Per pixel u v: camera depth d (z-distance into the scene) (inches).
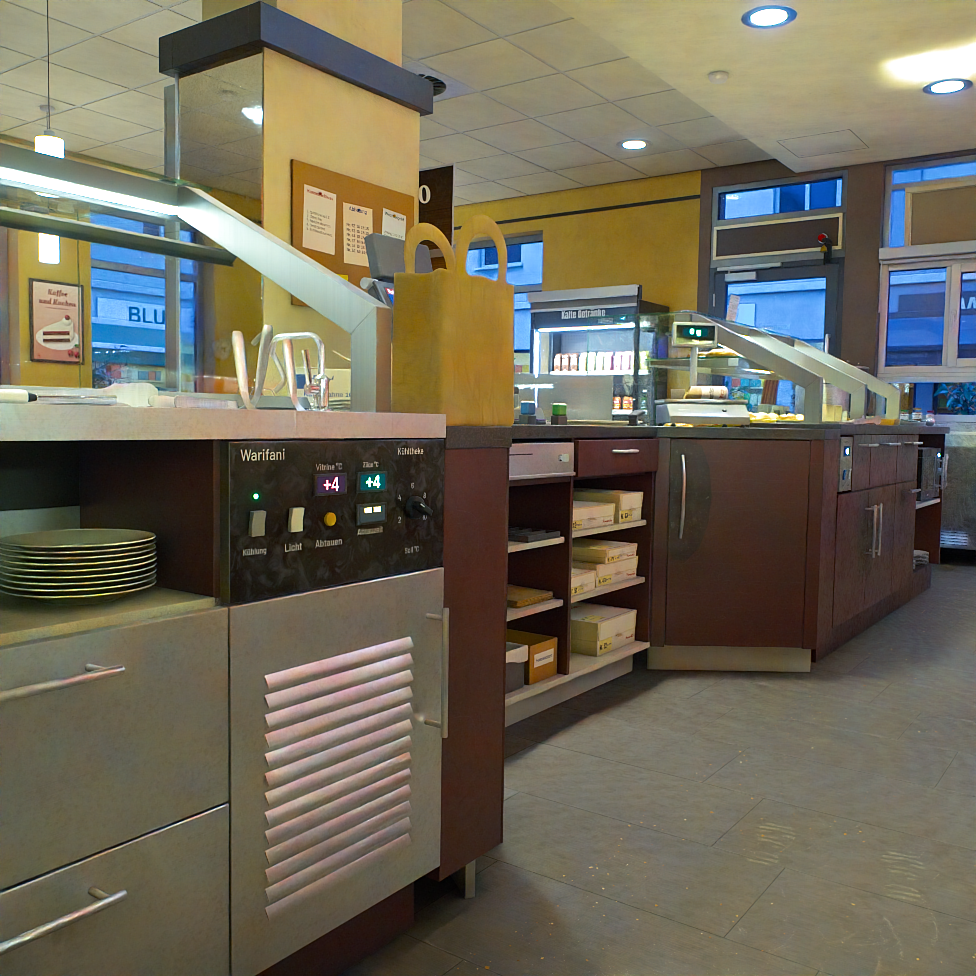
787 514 135.34
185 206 73.69
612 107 248.74
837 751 105.30
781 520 135.40
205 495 49.73
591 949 64.89
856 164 280.28
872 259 279.04
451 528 65.05
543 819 86.06
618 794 92.13
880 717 117.88
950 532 248.42
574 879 74.83
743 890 73.48
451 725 66.22
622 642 133.14
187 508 50.66
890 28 184.19
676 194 313.85
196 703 48.17
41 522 54.82
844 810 89.12
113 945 44.96
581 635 128.01
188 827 48.16
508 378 70.49
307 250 126.40
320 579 54.97
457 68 222.95
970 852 80.67
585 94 239.18
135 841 45.67
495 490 69.09
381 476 58.53
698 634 136.56
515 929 67.30
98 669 42.42
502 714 71.48
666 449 134.82
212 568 49.67
